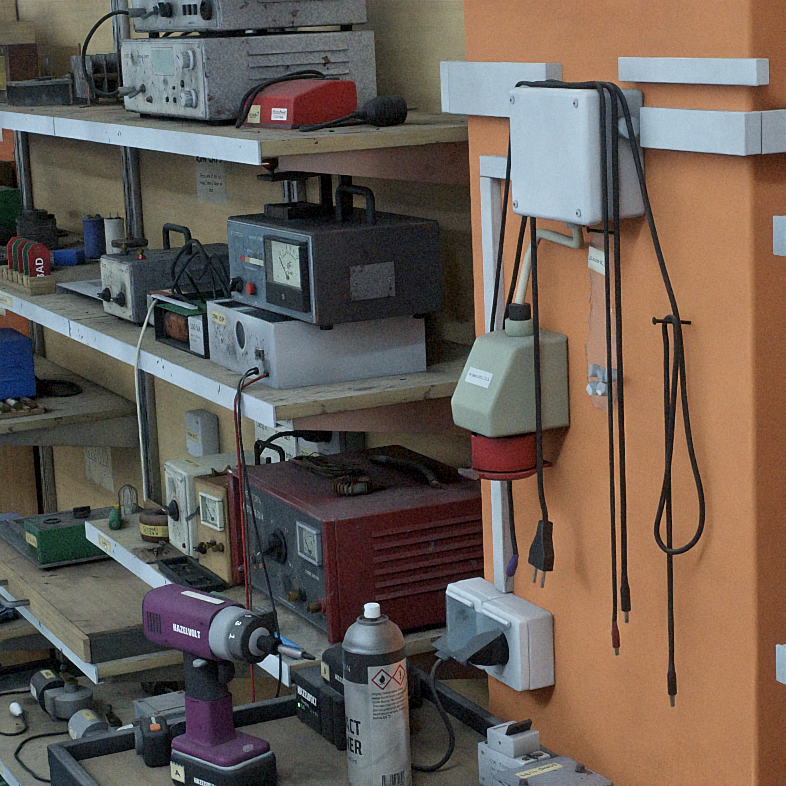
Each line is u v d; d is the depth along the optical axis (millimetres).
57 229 4295
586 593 2101
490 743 2079
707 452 1862
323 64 2601
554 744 2207
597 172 1867
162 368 2643
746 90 1739
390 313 2391
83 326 2950
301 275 2341
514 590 2247
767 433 1802
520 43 2082
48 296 3281
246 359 2485
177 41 2620
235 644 2037
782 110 1732
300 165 2284
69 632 3195
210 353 2608
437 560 2446
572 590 2127
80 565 3548
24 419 3872
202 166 3521
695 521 1895
